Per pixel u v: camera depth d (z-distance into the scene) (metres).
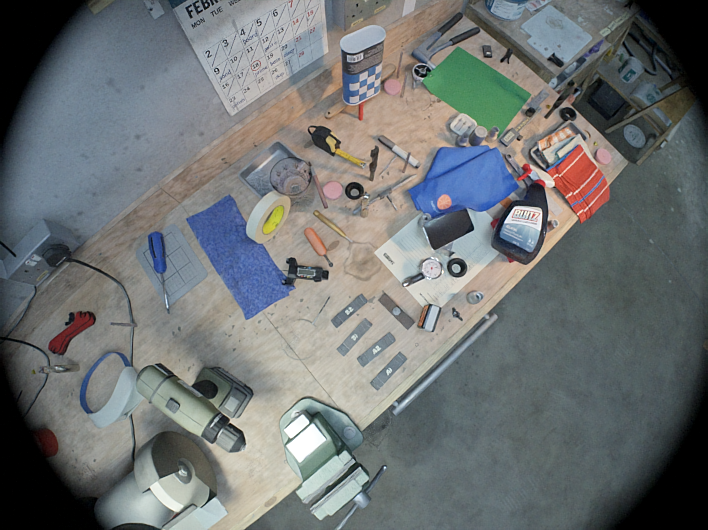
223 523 0.661
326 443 0.631
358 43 0.638
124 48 0.460
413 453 1.513
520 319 1.671
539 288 1.710
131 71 0.500
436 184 0.832
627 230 1.799
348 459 0.585
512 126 0.909
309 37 0.716
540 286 1.713
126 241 0.791
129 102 0.542
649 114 1.694
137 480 0.493
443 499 1.462
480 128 0.849
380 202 0.847
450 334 0.771
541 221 0.767
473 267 0.809
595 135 0.911
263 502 0.676
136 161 0.655
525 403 1.571
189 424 0.516
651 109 1.604
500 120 0.911
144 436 0.702
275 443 0.708
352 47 0.636
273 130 0.874
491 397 1.578
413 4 0.862
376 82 0.758
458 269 0.807
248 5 0.550
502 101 0.927
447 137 0.895
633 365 1.616
